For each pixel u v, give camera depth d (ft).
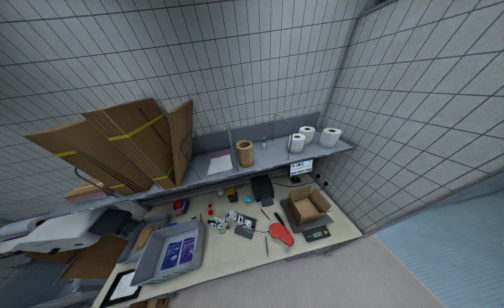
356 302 3.553
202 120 2.497
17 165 2.368
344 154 2.698
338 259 4.356
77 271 2.692
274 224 2.858
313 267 4.272
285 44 1.955
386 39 1.663
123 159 1.895
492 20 1.042
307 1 1.697
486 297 3.383
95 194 2.077
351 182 2.677
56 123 2.045
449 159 1.375
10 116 1.880
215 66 1.960
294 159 2.322
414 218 5.093
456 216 4.969
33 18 1.379
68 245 2.209
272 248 2.616
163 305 3.868
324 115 3.027
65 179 2.767
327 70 2.345
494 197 5.374
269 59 2.043
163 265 2.617
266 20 1.736
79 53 1.599
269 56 2.016
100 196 2.123
